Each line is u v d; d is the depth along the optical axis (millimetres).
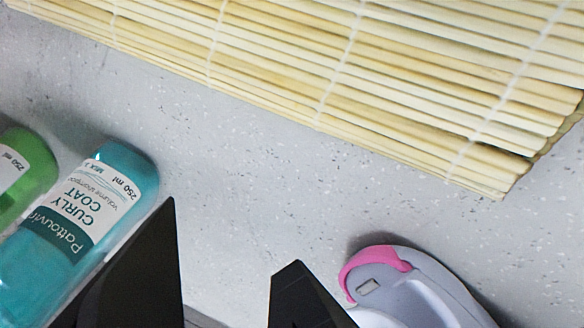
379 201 296
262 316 415
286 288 181
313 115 274
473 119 236
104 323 112
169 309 127
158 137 360
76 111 392
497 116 231
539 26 206
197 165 355
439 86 236
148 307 124
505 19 211
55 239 350
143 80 338
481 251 281
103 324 112
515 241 269
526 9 205
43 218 358
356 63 250
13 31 380
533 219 258
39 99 409
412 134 252
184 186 375
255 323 426
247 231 367
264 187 334
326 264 345
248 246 375
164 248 146
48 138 433
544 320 287
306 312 171
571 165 236
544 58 211
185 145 351
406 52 237
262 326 423
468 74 229
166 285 134
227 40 278
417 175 275
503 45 216
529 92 222
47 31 361
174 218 161
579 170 236
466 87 232
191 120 335
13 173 426
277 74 273
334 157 294
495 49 218
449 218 280
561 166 238
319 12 246
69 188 368
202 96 319
